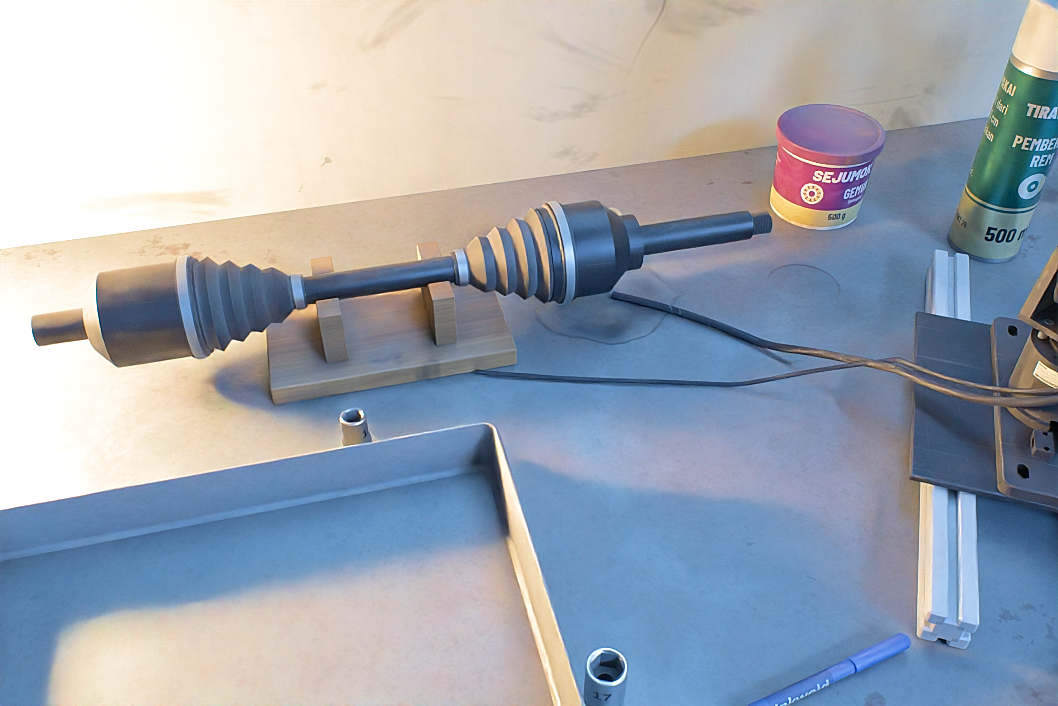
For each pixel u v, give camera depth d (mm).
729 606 640
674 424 764
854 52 1048
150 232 960
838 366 765
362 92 939
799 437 753
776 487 716
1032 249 940
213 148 938
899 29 1043
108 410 775
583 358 822
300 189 990
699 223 838
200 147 934
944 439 702
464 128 991
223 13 859
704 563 665
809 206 947
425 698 586
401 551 667
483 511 694
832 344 835
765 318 861
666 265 920
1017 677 602
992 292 890
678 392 791
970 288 894
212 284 743
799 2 992
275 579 650
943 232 961
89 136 900
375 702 584
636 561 666
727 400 784
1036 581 655
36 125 882
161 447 745
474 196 1009
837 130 937
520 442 749
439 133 988
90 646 612
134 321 727
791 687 586
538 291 809
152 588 645
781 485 717
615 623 630
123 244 944
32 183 916
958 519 657
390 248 940
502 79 966
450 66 944
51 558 663
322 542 673
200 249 938
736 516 696
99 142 906
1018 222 894
